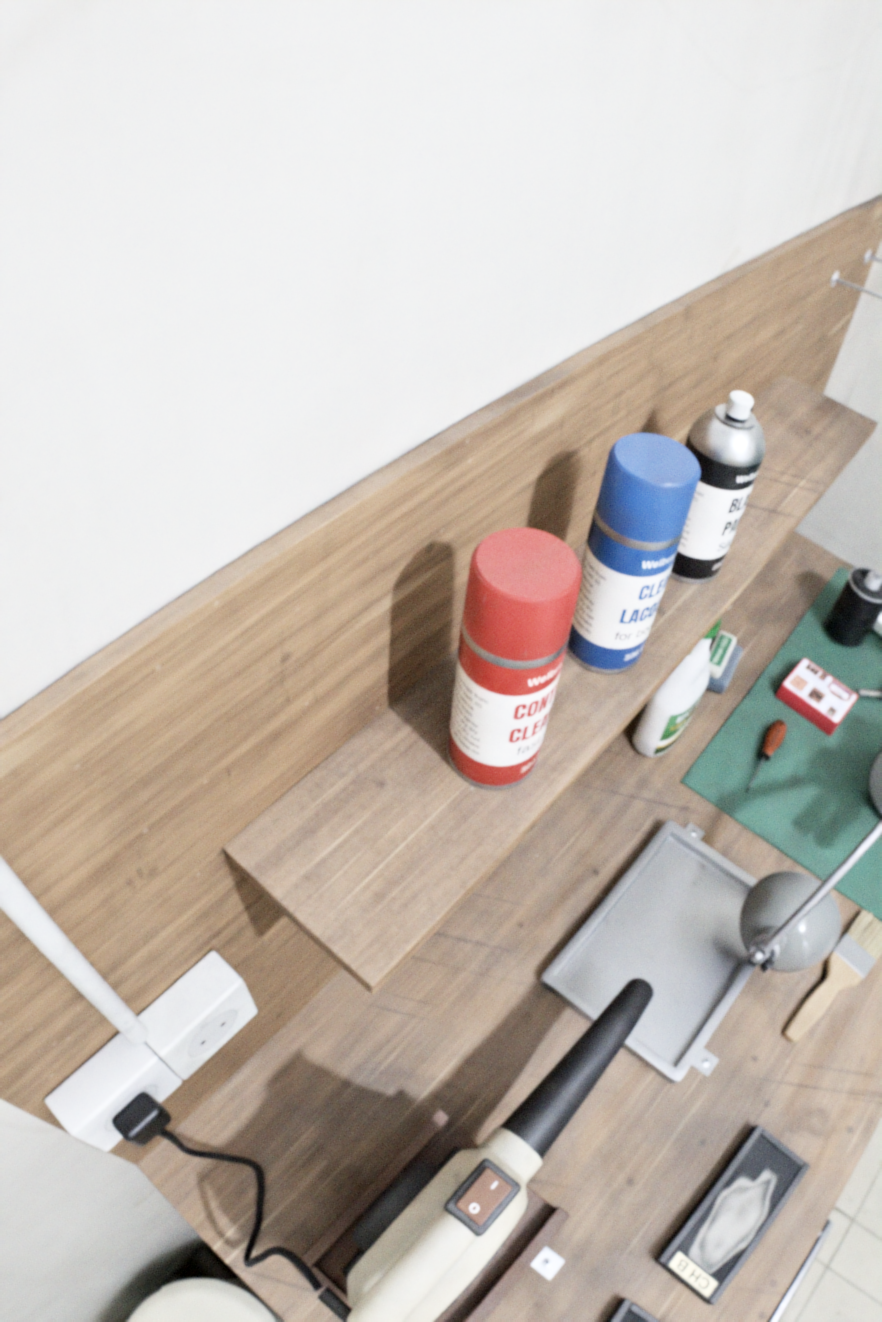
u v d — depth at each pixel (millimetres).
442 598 607
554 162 443
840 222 883
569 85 410
